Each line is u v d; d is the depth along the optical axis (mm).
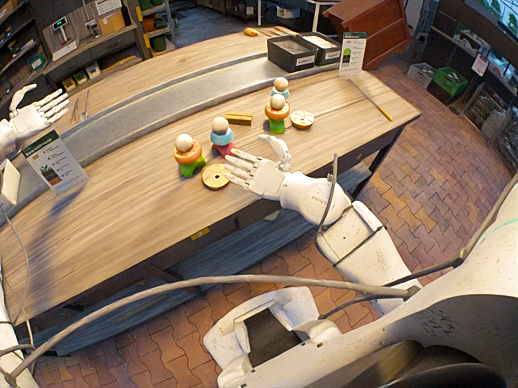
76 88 1802
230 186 606
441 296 64
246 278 155
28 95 1479
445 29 2084
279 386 106
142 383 978
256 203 596
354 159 800
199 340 1152
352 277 305
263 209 690
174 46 2782
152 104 808
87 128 757
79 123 737
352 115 771
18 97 277
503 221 64
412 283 262
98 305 824
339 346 118
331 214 330
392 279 271
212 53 1048
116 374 985
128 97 800
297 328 394
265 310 783
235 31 3479
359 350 102
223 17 4064
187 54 1058
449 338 58
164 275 716
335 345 129
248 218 682
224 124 571
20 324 361
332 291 1301
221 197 589
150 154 672
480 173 1814
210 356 1104
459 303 52
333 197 333
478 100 1909
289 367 144
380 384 67
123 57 2027
